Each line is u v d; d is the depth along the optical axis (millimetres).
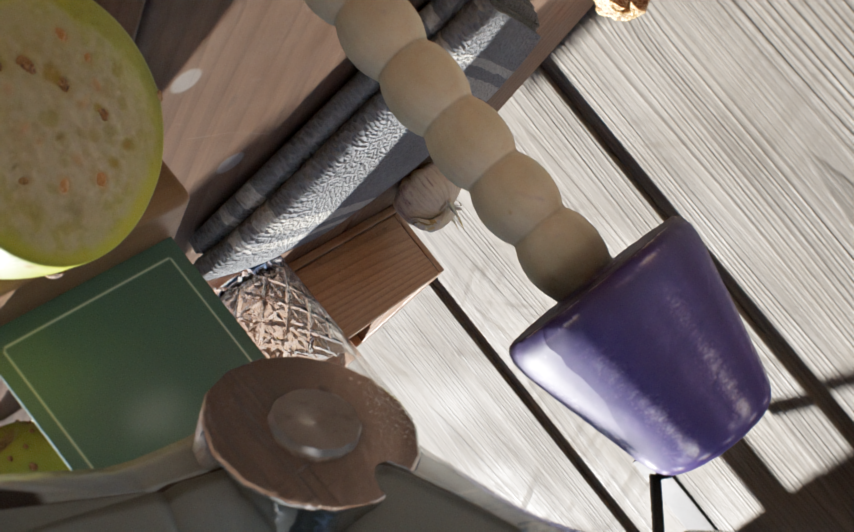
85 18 166
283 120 361
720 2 578
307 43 309
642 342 149
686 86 623
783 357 680
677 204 676
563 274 164
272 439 55
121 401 232
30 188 155
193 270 257
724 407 153
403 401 1084
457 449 1055
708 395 152
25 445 448
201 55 261
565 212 167
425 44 170
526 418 924
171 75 259
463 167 167
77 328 235
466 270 881
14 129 152
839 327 636
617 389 153
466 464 1058
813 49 554
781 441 722
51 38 158
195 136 312
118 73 175
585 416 163
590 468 904
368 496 53
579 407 161
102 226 171
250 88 308
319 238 634
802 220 615
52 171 159
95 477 51
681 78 623
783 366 677
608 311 148
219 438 53
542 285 169
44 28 157
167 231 253
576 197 739
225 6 246
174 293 252
